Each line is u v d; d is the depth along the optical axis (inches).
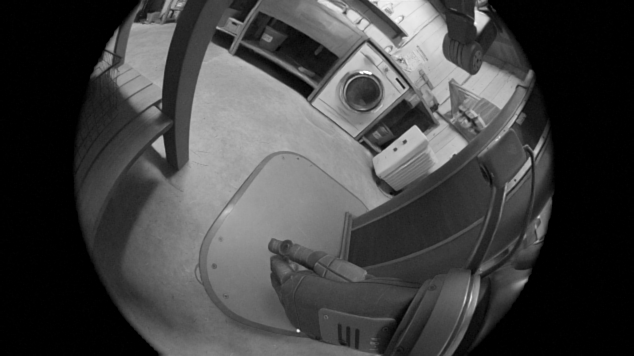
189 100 10.04
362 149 63.73
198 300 8.13
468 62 5.03
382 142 74.85
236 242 8.00
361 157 57.23
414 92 45.19
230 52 43.34
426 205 8.58
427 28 36.41
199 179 16.71
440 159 44.49
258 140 28.23
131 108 5.66
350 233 13.81
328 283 2.56
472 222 4.66
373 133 64.47
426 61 50.18
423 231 7.56
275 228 10.38
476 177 5.65
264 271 7.90
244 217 9.37
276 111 38.40
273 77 52.14
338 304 2.03
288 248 4.14
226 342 5.99
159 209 10.77
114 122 3.76
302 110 48.75
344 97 50.50
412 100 46.18
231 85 32.59
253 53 58.48
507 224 2.27
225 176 19.77
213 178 18.29
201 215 14.54
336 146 48.35
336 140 51.19
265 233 9.66
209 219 15.00
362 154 59.99
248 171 22.95
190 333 4.14
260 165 12.92
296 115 43.94
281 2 28.07
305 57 61.80
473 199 5.28
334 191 17.38
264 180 12.27
